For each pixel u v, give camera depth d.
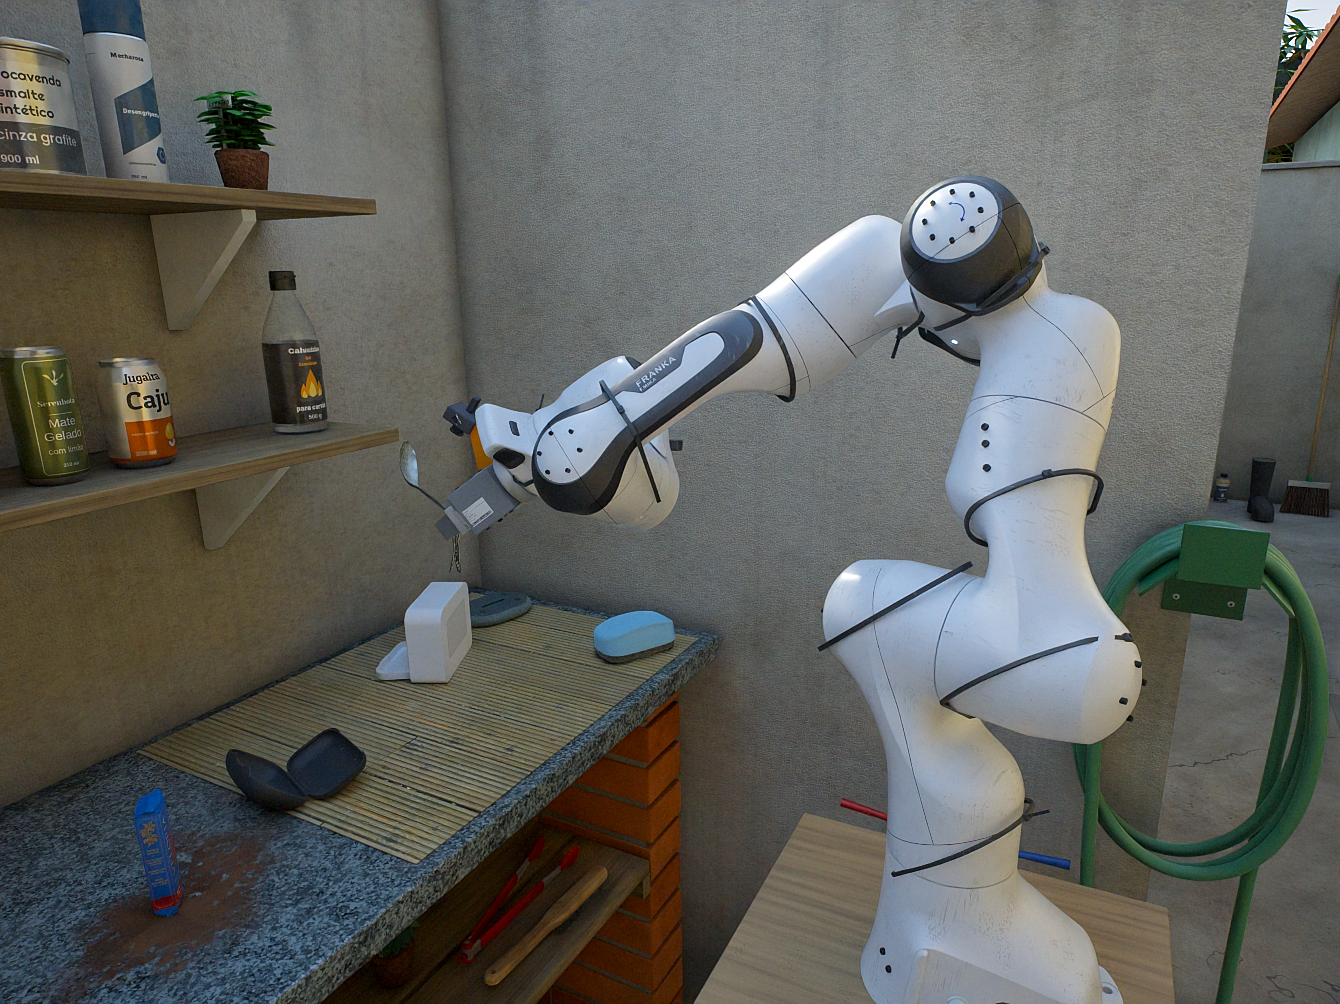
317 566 1.356
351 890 0.860
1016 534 0.666
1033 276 0.698
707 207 1.299
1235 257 1.011
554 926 1.271
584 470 0.805
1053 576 0.651
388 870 0.888
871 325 0.821
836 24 1.153
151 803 0.805
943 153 1.130
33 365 0.842
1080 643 0.621
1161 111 1.011
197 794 1.022
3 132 0.801
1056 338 0.695
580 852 1.478
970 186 0.705
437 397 1.542
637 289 1.388
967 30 1.083
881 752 1.384
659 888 1.505
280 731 1.157
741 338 0.798
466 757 1.090
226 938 0.799
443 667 1.272
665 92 1.287
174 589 1.157
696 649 1.394
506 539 1.648
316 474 1.334
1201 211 1.016
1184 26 0.982
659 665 1.336
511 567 1.659
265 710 1.214
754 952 0.841
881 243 0.799
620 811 1.465
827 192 1.212
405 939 1.179
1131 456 1.113
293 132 1.232
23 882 0.877
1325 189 4.960
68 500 0.828
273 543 1.282
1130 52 1.011
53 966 0.770
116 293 1.049
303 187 1.256
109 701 1.099
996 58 1.076
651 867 1.466
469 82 1.441
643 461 0.832
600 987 1.593
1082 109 1.047
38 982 0.752
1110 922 0.874
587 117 1.356
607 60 1.317
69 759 1.065
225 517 1.148
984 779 0.708
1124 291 1.072
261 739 1.138
